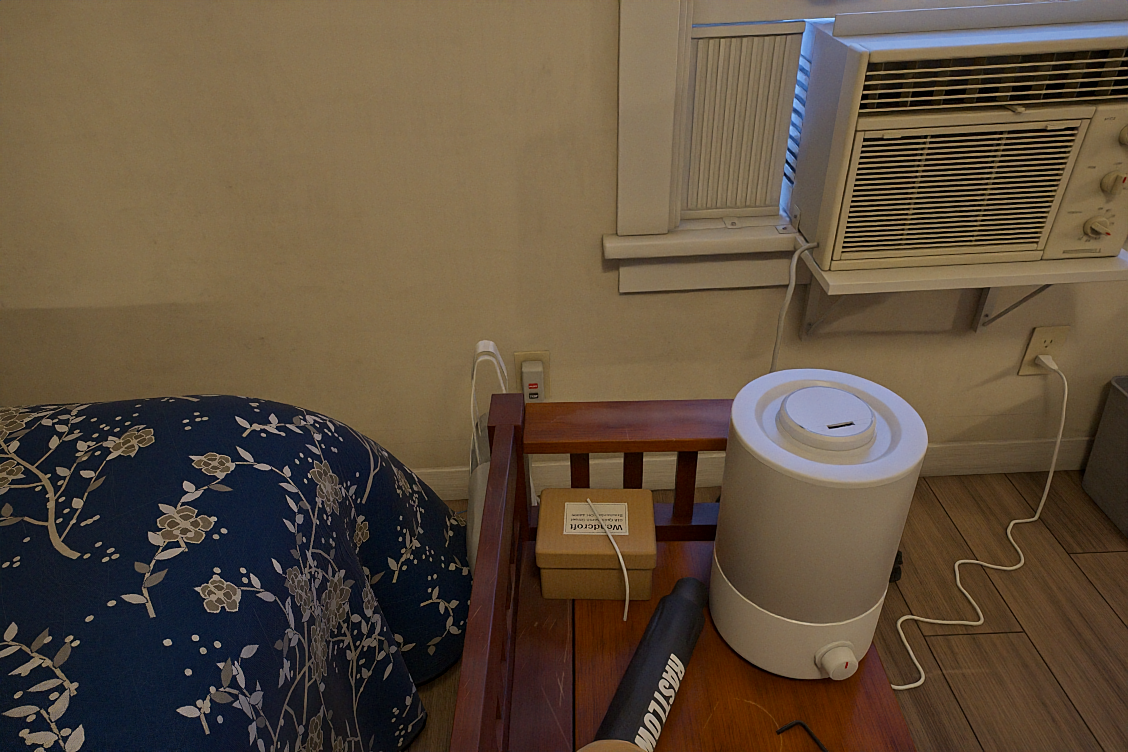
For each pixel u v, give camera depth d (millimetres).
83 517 797
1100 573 1499
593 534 888
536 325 1487
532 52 1211
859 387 769
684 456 948
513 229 1374
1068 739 1229
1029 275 1203
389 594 1128
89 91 1219
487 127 1272
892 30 1165
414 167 1305
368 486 1074
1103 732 1238
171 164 1286
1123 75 1203
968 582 1487
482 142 1286
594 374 1556
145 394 1538
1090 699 1285
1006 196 1174
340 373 1529
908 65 1104
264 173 1300
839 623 759
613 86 1245
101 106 1232
